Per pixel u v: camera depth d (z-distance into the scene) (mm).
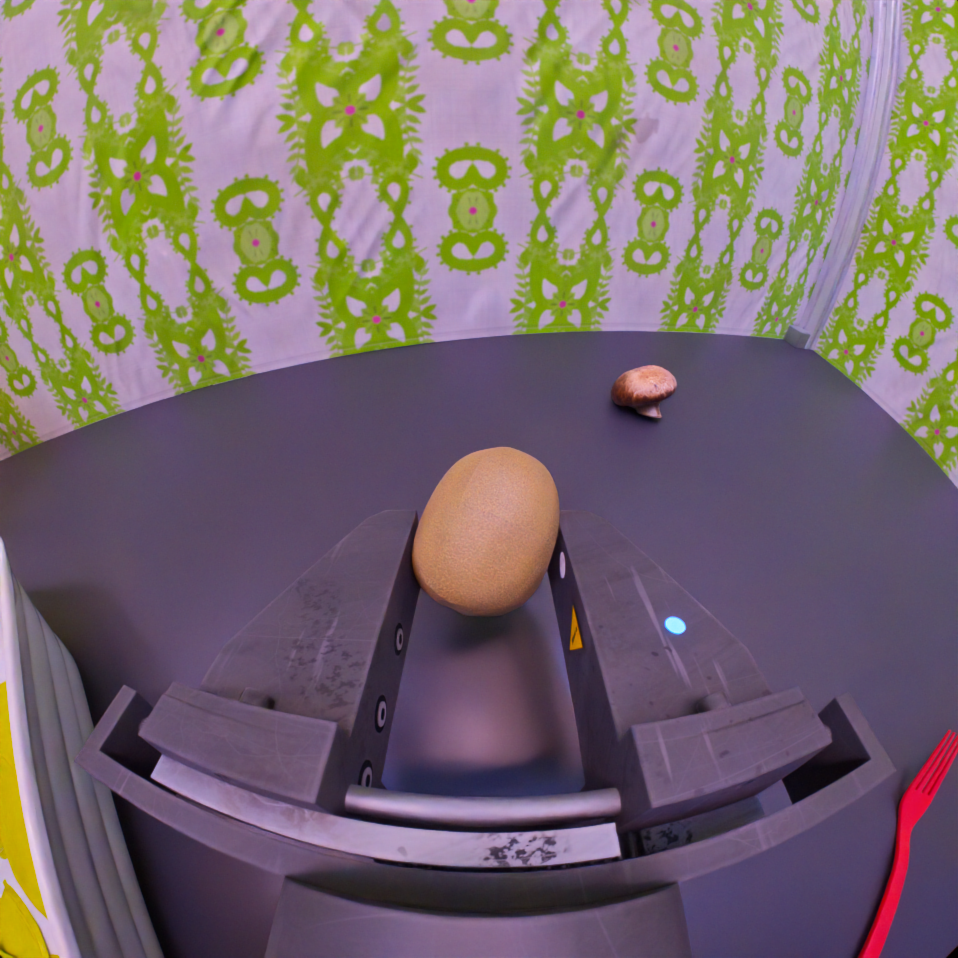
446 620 145
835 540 160
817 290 329
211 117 132
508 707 119
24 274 131
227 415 253
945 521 155
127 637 122
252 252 221
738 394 273
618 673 55
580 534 95
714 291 329
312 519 181
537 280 297
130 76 77
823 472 203
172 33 68
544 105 181
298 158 179
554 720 114
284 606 70
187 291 222
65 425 251
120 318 210
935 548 139
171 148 136
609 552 87
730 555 161
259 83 127
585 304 323
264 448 223
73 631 116
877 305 256
